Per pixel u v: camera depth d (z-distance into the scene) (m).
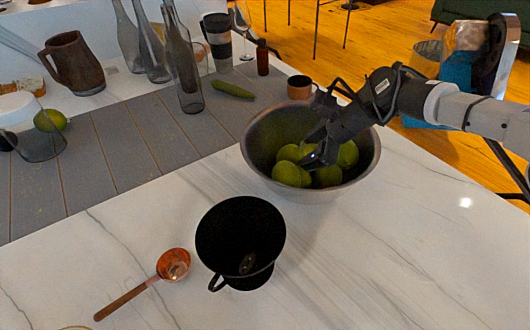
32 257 0.537
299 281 0.493
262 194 0.634
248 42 1.257
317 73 2.810
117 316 0.459
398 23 3.756
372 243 0.542
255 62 1.110
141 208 0.614
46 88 1.002
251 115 0.853
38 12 0.960
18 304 0.476
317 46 3.280
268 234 0.493
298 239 0.552
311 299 0.471
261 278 0.495
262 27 3.765
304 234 0.559
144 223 0.586
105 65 1.124
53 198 0.639
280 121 0.678
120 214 0.604
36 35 0.991
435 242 0.540
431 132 2.109
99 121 0.849
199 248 0.428
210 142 0.767
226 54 0.996
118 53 1.168
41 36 1.000
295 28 3.711
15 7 0.974
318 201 0.534
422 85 0.385
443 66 1.872
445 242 0.540
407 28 3.620
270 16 4.076
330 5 4.383
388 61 2.964
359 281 0.491
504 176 1.781
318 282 0.491
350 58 3.035
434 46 2.290
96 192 0.648
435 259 0.516
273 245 0.472
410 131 2.123
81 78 0.902
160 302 0.473
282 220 0.455
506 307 0.456
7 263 0.529
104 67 1.111
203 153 0.736
